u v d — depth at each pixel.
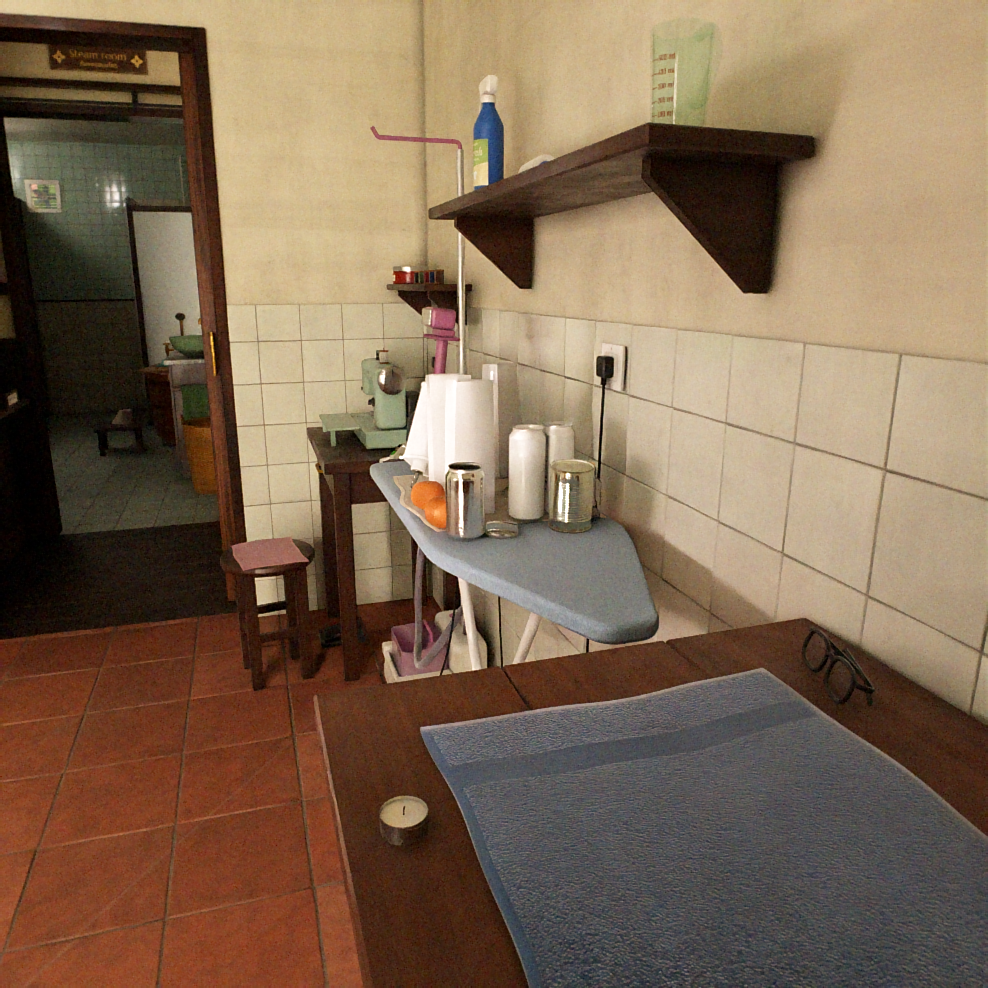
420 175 2.765
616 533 1.296
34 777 2.009
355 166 2.690
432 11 2.501
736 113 1.049
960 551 0.760
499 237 1.768
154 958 1.459
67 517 4.264
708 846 0.565
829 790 0.626
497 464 1.648
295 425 2.848
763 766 0.659
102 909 1.576
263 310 2.711
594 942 0.479
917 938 0.480
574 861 0.549
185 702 2.377
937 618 0.793
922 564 0.806
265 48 2.510
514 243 1.783
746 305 1.066
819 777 0.643
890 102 0.801
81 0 2.320
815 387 0.941
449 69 2.366
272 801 1.921
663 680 0.813
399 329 2.877
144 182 7.356
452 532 1.253
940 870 0.536
